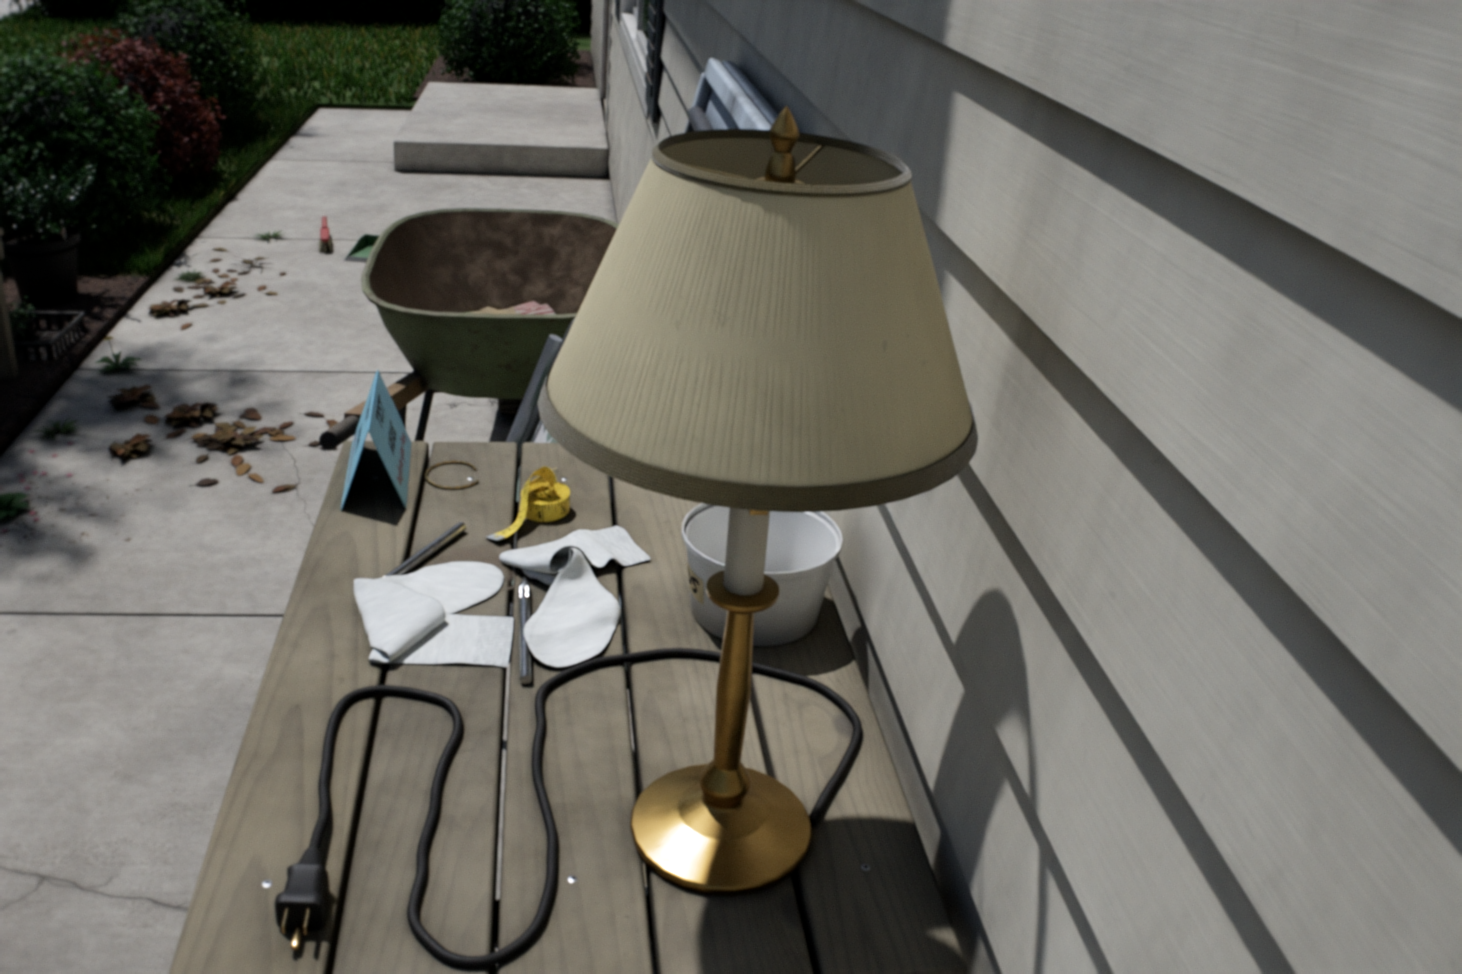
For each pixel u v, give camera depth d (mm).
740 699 757
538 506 1168
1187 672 503
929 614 873
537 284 3143
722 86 1579
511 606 1552
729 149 672
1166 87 517
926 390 601
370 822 798
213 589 2552
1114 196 581
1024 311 675
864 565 1035
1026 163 689
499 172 5969
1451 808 350
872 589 1007
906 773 918
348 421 2151
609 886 767
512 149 5925
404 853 776
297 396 3460
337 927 732
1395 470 376
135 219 4639
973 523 779
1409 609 363
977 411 760
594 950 719
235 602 2516
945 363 620
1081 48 603
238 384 3505
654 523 1192
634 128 4150
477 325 2487
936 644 853
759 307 563
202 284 4255
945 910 770
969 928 774
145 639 2371
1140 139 537
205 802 1984
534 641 984
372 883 750
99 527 2734
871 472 581
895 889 783
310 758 848
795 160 682
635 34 4318
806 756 897
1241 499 458
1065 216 633
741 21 1725
